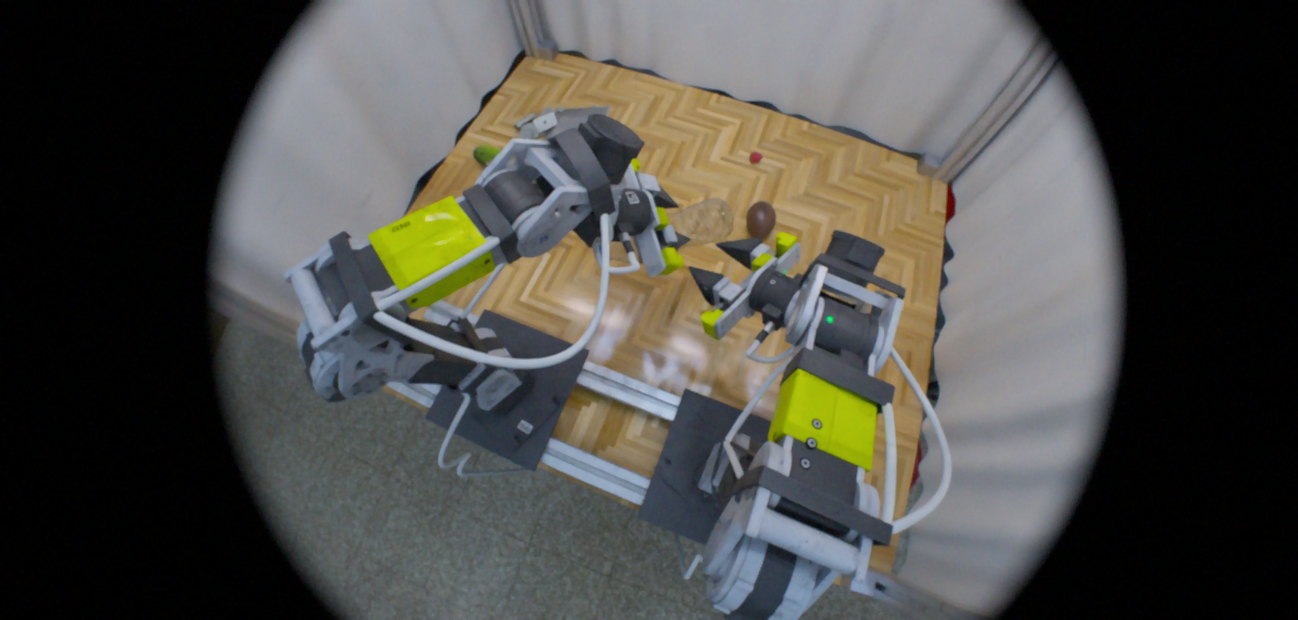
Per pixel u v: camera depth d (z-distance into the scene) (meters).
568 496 1.418
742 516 0.248
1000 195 0.661
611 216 0.429
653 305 0.749
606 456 0.649
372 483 1.406
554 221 0.351
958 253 0.786
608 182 0.357
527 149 0.365
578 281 0.764
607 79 0.970
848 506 0.231
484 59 0.884
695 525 0.571
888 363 0.714
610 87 0.959
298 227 0.603
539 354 0.663
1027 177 0.597
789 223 0.821
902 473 0.642
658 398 0.646
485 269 0.343
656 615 1.276
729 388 0.693
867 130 0.909
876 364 0.329
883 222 0.827
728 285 0.470
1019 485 0.431
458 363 0.427
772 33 0.783
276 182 0.536
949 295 0.733
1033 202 0.560
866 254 0.381
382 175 0.733
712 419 0.620
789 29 0.770
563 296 0.752
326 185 0.619
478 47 0.851
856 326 0.330
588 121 0.366
